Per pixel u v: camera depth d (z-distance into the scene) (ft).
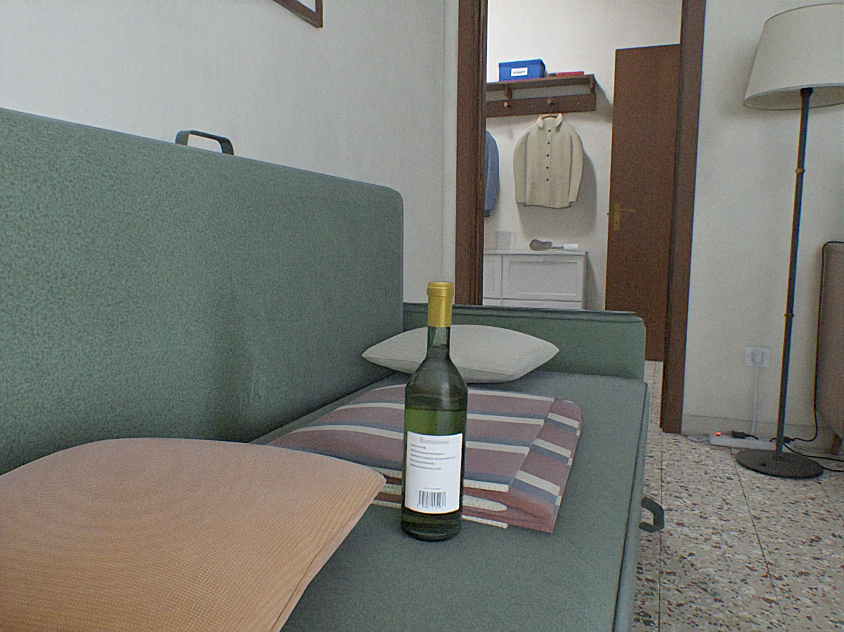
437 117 9.369
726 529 5.957
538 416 3.669
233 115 5.008
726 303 8.568
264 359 4.213
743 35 8.154
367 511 2.715
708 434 8.793
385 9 7.520
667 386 8.909
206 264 3.634
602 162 15.195
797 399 8.399
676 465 7.671
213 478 2.015
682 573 5.155
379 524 2.595
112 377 3.047
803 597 4.815
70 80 3.640
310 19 5.873
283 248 4.359
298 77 5.849
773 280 8.343
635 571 4.248
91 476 1.973
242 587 1.574
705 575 5.126
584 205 15.449
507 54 15.688
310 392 4.793
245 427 4.055
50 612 1.452
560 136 15.125
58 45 3.558
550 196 15.378
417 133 8.661
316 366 4.858
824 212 8.059
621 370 5.908
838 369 7.246
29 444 2.660
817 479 7.247
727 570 5.209
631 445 3.862
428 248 9.283
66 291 2.789
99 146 2.938
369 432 3.277
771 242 8.302
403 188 8.296
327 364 5.017
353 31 6.801
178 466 2.073
